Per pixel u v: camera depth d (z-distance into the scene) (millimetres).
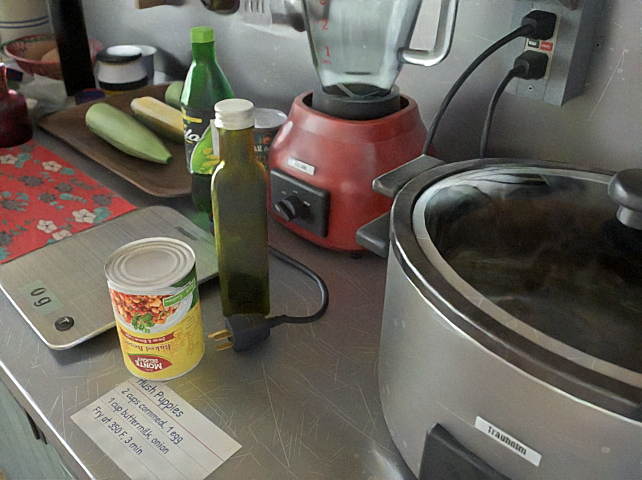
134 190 816
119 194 806
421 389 379
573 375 281
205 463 449
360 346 563
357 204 648
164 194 767
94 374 525
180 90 1012
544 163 480
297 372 533
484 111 766
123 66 1095
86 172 860
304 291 633
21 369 527
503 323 315
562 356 292
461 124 798
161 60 1249
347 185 640
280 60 996
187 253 512
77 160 894
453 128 810
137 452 456
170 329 495
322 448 464
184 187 817
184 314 499
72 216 753
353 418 490
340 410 497
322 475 443
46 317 561
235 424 482
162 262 501
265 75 1037
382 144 644
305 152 665
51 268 628
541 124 718
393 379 420
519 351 296
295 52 964
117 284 469
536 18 583
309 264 675
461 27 742
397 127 655
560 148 713
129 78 1105
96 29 1395
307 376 529
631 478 290
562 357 291
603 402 275
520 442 321
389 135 648
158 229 698
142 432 472
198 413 490
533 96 653
